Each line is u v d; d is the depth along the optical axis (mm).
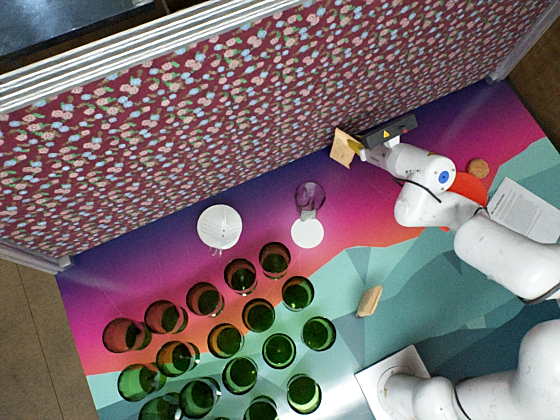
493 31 1067
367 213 1205
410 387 863
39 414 1687
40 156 712
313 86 910
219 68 714
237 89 793
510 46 1207
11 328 1787
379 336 1102
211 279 1140
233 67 729
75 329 1095
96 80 614
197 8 578
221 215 1154
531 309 1130
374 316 1117
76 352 1761
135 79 648
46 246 1029
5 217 832
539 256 590
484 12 955
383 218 1201
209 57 678
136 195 999
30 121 629
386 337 1101
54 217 919
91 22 1184
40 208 860
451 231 1193
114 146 781
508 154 1270
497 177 1246
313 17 704
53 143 697
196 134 873
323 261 1160
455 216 835
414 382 872
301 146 1181
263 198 1214
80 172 808
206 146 937
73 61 551
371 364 1080
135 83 656
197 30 574
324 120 1093
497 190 1233
